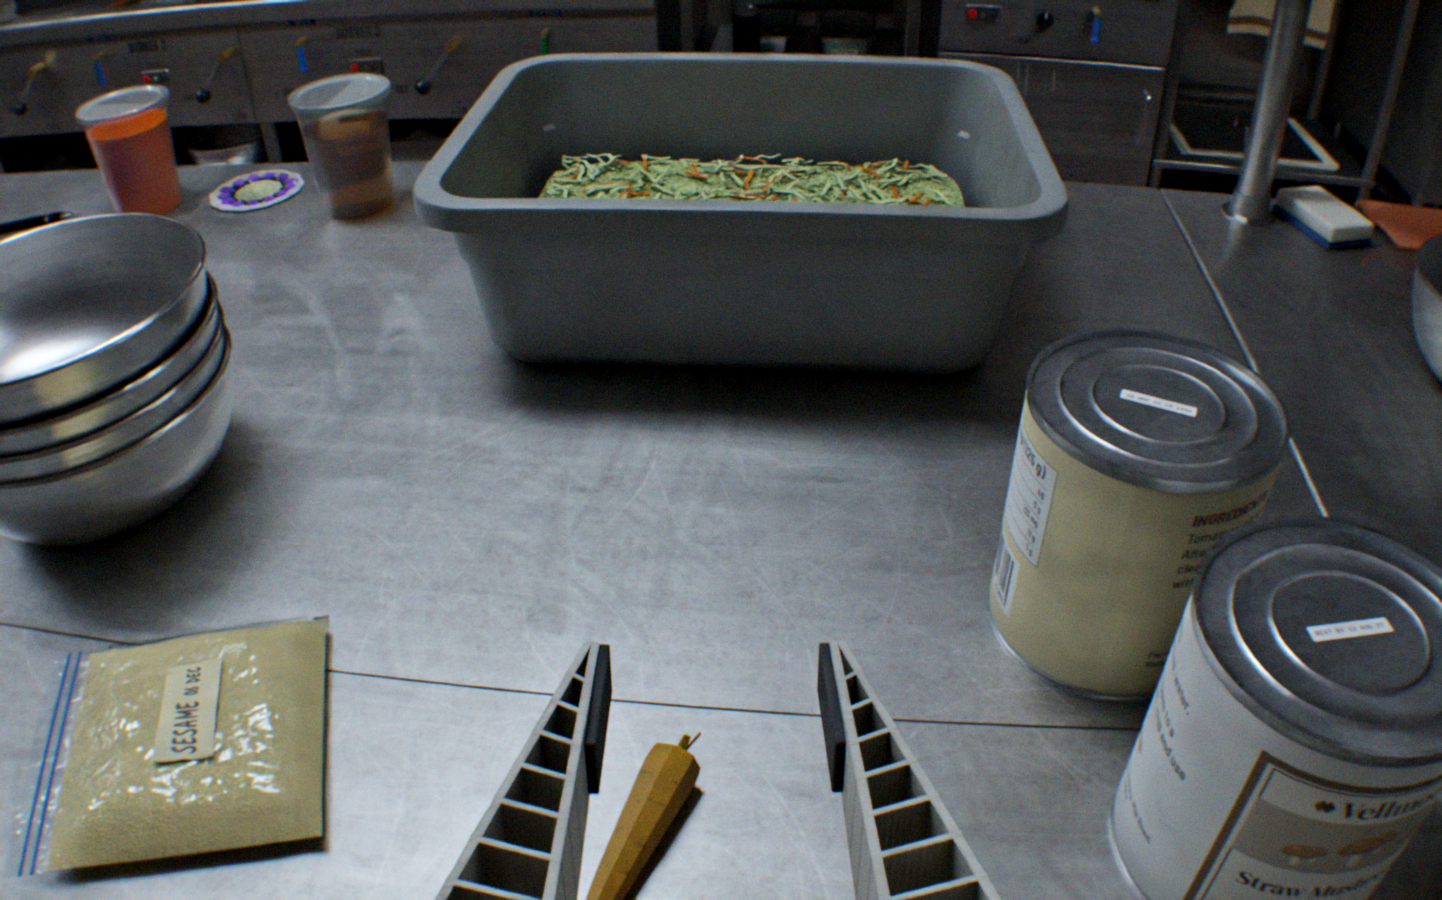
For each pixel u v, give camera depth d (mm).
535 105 1139
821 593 747
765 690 679
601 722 196
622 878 552
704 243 863
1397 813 435
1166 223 1214
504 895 146
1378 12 3026
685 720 660
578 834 174
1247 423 605
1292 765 434
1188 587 604
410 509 821
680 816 604
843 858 580
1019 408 919
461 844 587
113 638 707
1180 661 498
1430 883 539
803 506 821
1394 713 431
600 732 194
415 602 741
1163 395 628
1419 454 861
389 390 951
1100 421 608
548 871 151
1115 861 570
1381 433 885
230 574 762
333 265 1147
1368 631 471
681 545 788
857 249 857
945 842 158
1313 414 909
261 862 571
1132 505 576
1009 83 1061
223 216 1263
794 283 887
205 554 779
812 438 888
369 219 1237
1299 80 3424
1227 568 509
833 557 776
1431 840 562
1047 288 1087
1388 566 505
